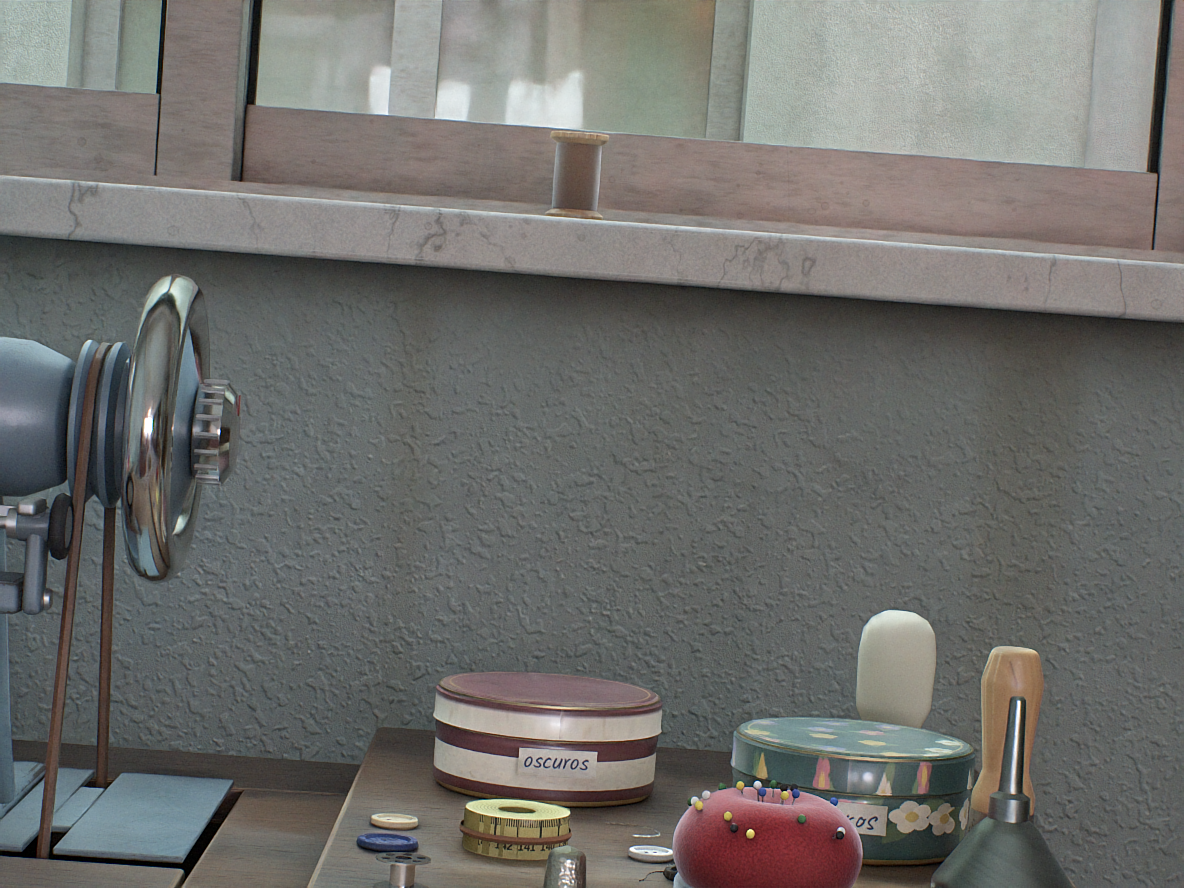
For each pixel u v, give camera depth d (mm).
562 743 1240
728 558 1486
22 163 1569
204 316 1260
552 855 1036
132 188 1444
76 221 1444
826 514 1486
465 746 1253
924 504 1486
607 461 1483
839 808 1159
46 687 1486
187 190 1445
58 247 1474
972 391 1483
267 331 1477
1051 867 1035
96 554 1483
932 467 1485
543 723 1237
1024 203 1614
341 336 1478
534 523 1484
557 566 1486
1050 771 1494
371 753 1347
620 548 1485
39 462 1215
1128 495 1487
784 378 1482
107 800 1265
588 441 1482
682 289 1479
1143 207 1615
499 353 1479
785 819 1042
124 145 1569
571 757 1237
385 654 1487
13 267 1474
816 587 1488
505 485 1483
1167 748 1494
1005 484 1486
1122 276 1451
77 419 1204
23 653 1485
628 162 1610
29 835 1179
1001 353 1482
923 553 1487
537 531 1485
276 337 1478
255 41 1612
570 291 1478
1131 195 1614
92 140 1569
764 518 1485
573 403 1481
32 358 1219
